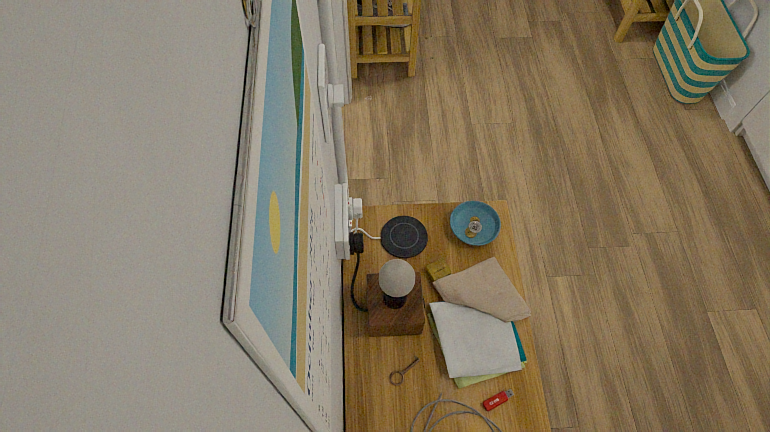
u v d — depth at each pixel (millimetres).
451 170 2124
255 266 220
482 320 981
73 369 91
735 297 1881
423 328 947
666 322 1831
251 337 207
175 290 141
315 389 432
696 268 1933
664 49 2349
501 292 1012
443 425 903
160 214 133
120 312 109
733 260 1951
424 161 2143
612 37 2510
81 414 93
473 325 976
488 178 2108
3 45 77
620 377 1737
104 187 105
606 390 1716
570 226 2009
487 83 2354
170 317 137
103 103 106
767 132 2033
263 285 235
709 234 2003
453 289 998
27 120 81
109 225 106
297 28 409
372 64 2398
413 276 844
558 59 2433
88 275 97
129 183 116
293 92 368
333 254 826
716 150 2196
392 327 927
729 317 1844
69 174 93
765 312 1855
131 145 118
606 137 2219
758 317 1846
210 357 170
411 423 904
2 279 74
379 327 923
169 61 144
